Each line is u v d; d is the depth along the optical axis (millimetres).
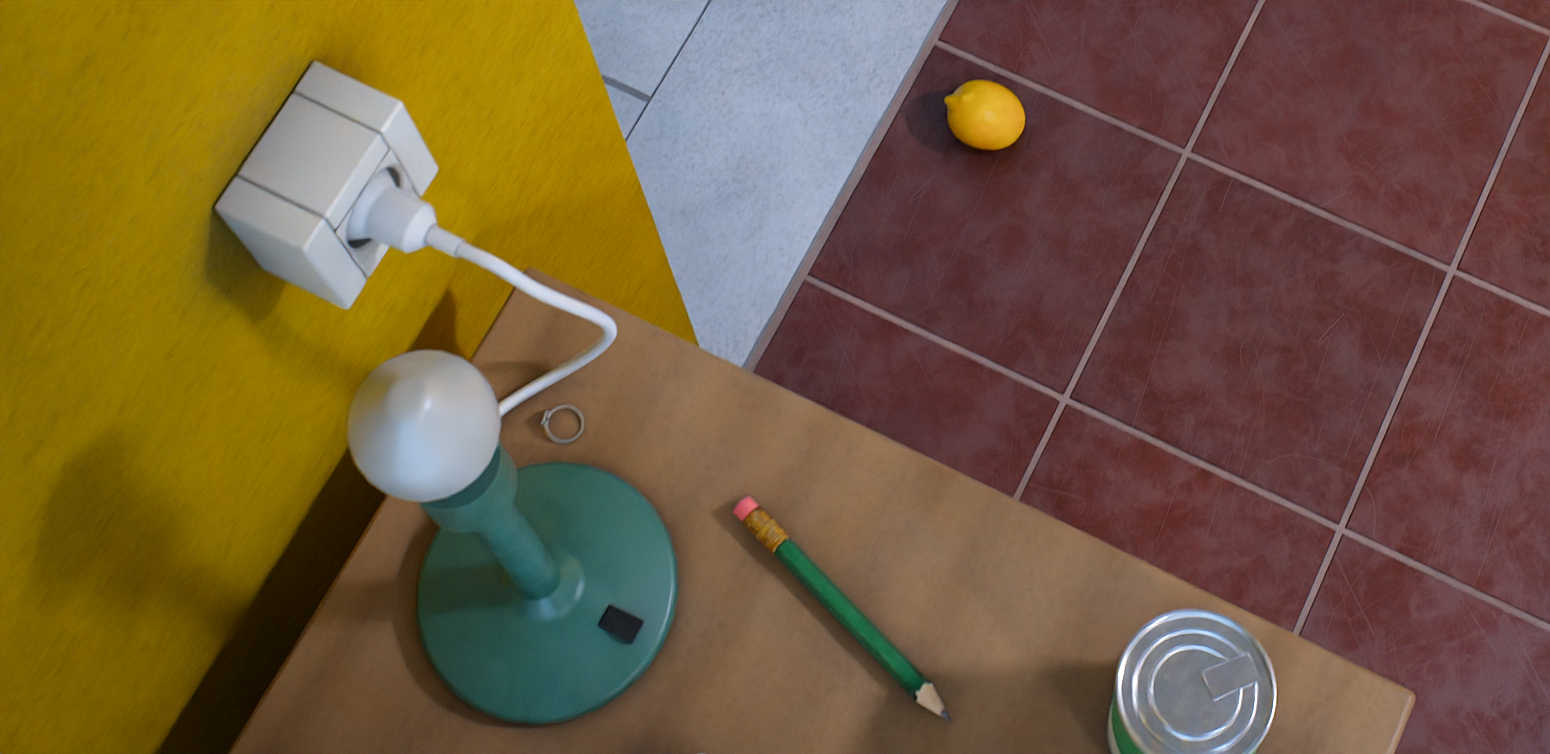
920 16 2246
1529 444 2063
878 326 2113
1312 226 2152
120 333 1044
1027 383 2091
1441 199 2162
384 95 1096
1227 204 2162
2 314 951
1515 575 2014
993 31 2239
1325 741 1220
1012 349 2103
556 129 1432
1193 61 2224
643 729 1224
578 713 1217
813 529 1269
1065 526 1269
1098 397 2084
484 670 1221
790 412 1297
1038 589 1254
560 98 1417
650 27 2243
